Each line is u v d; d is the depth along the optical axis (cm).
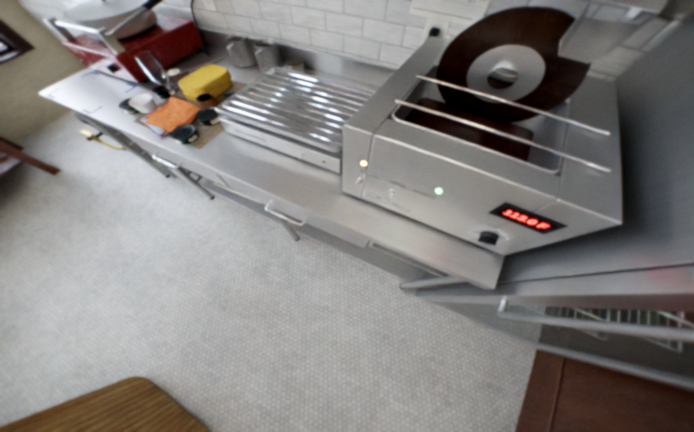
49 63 193.4
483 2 56.4
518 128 53.9
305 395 110.2
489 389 110.1
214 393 110.3
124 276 139.9
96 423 77.1
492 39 40.1
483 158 36.5
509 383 111.2
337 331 125.3
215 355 119.0
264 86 76.3
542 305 47.5
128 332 123.9
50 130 209.9
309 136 64.0
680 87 36.4
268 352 120.0
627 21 31.6
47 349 118.7
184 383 112.2
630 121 44.0
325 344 122.1
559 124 42.9
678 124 33.7
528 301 49.3
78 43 90.3
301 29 87.6
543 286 43.5
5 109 185.2
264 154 74.9
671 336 23.6
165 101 90.1
